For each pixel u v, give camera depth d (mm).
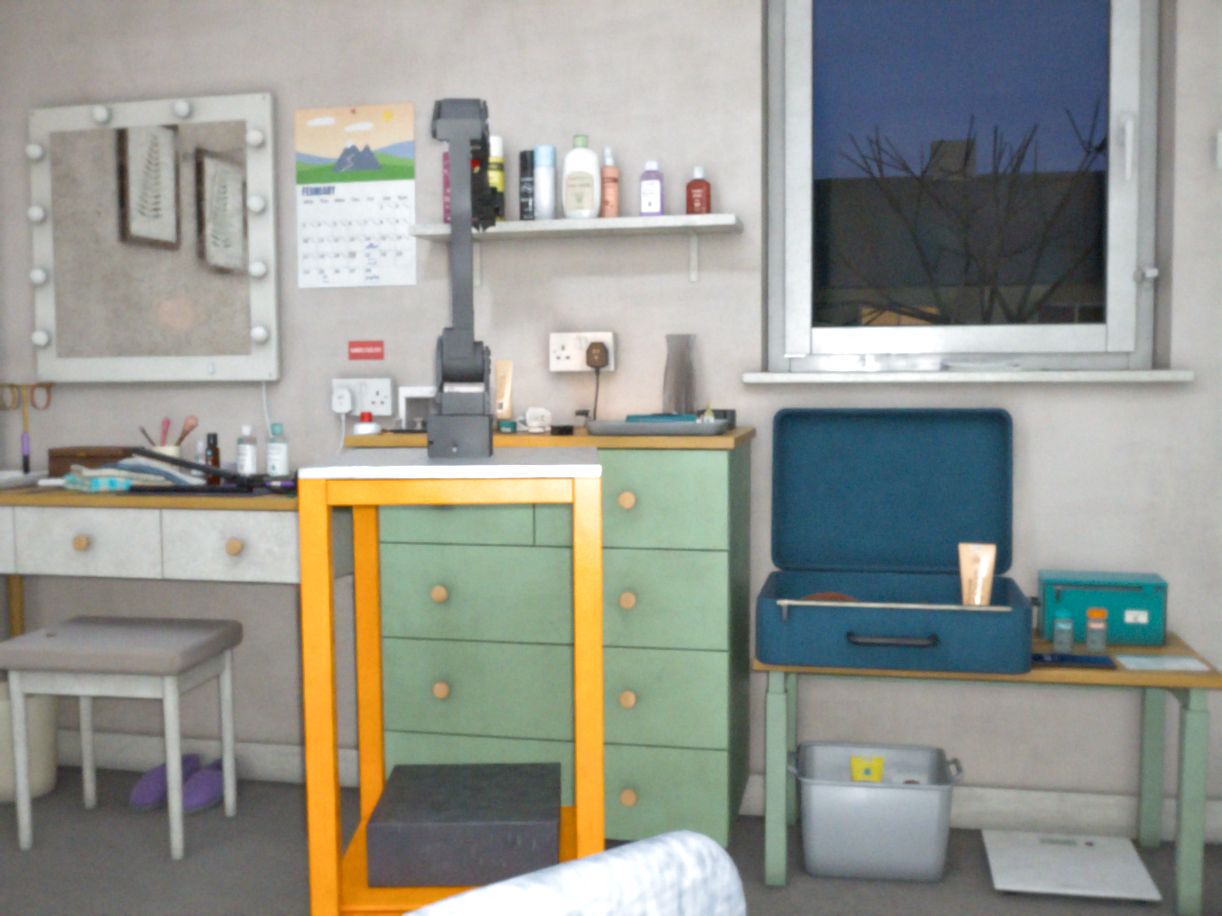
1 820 2725
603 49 2700
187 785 2809
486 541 2381
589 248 2740
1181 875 2200
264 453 2946
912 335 2743
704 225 2540
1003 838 2527
